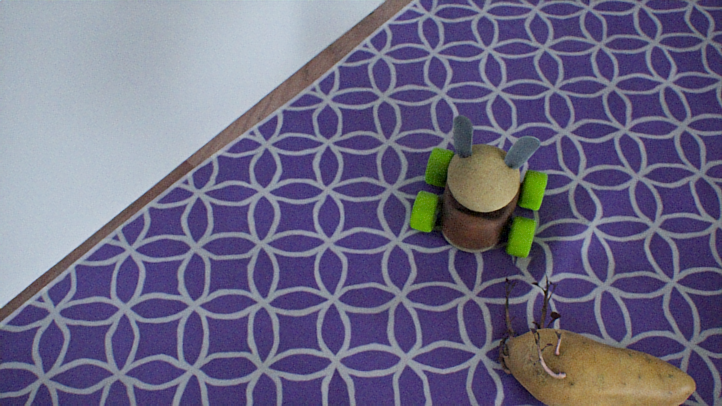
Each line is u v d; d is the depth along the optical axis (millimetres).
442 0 819
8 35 503
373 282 646
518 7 814
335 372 605
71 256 660
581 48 784
